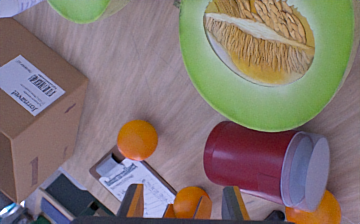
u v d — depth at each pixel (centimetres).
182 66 43.5
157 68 46.3
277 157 34.8
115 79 53.0
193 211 53.8
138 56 46.9
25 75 53.4
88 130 68.4
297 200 37.2
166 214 56.5
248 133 38.2
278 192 34.9
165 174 62.3
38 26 55.8
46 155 64.7
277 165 34.6
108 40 48.3
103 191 83.6
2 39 55.4
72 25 50.7
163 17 40.3
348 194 41.2
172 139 54.4
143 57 46.5
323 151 36.5
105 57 51.0
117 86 53.9
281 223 14.7
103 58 51.5
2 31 56.2
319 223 38.6
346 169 39.1
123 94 54.3
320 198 37.6
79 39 51.9
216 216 61.4
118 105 57.0
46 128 55.7
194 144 52.0
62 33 53.3
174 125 51.9
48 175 74.8
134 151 50.9
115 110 58.4
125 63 49.3
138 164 64.6
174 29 40.5
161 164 60.9
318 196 36.9
